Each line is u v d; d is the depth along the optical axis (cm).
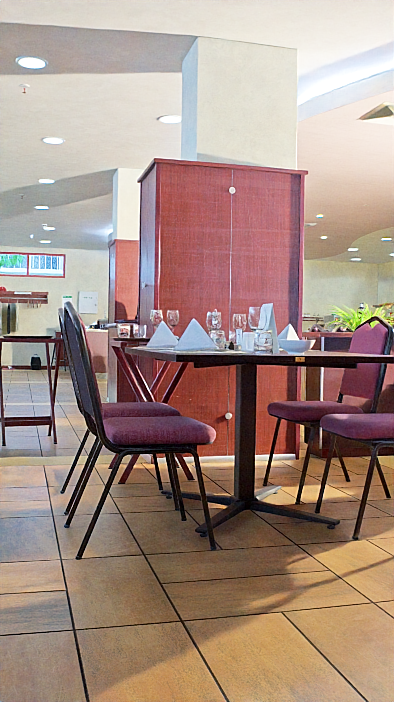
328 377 460.0
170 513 312.9
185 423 266.4
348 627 190.3
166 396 377.9
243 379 311.4
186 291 435.3
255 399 313.1
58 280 1563.1
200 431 259.8
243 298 444.9
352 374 370.3
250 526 293.2
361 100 497.9
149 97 557.9
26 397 868.7
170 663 167.7
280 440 454.2
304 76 505.8
